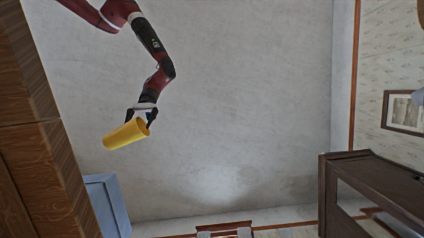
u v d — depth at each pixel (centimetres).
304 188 231.2
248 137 215.1
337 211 146.1
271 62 194.1
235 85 200.4
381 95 140.1
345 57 172.5
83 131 215.3
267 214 227.0
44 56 194.9
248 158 221.8
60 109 209.0
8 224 16.9
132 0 61.8
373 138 152.8
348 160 147.4
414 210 88.4
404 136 126.6
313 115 207.8
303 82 198.9
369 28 142.7
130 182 231.5
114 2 60.6
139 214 243.4
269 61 193.9
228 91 202.1
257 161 222.6
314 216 213.0
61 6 182.9
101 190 29.1
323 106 205.2
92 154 222.5
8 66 15.2
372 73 145.4
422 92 88.7
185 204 238.8
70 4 57.0
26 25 16.4
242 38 188.5
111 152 221.6
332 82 196.5
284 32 186.8
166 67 63.4
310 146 217.1
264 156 220.9
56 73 199.1
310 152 219.0
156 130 214.1
